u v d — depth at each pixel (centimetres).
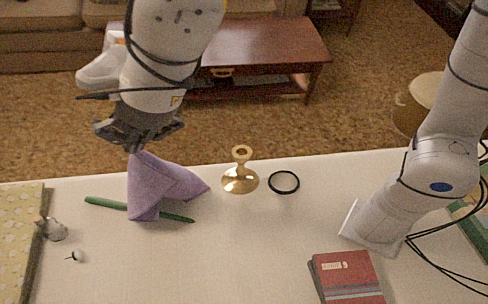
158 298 62.0
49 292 61.5
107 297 61.6
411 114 176.2
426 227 75.1
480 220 71.3
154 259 66.7
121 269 65.0
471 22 31.5
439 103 42.6
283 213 75.2
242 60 163.7
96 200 72.3
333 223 74.4
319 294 62.9
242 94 187.6
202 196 76.9
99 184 77.3
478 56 31.7
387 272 67.7
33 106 191.7
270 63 163.8
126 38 31.4
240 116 196.6
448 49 258.6
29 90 200.2
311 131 191.3
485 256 69.1
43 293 61.3
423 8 295.3
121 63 40.4
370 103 210.5
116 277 64.0
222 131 187.1
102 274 64.2
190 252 68.0
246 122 192.4
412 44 259.3
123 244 68.3
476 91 34.2
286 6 196.8
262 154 177.9
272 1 206.4
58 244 67.5
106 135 46.0
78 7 189.3
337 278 61.4
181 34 28.4
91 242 68.2
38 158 167.4
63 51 197.5
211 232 71.2
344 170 84.2
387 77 228.9
